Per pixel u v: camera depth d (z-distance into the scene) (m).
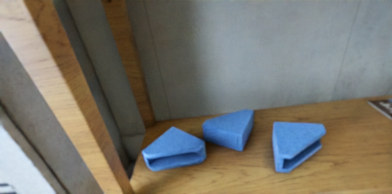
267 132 0.496
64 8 0.468
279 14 0.495
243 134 0.437
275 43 0.533
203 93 0.612
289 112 0.553
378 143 0.422
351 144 0.429
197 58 0.554
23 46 0.201
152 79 0.587
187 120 0.587
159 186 0.404
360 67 0.569
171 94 0.614
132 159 0.741
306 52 0.546
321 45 0.536
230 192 0.372
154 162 0.448
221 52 0.546
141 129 0.686
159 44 0.534
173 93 0.612
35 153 0.346
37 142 0.352
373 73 0.579
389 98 0.546
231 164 0.427
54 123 0.396
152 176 0.428
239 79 0.588
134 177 0.432
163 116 0.657
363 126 0.470
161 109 0.643
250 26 0.510
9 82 0.314
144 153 0.421
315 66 0.567
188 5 0.484
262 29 0.514
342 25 0.509
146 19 0.501
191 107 0.639
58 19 0.221
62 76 0.219
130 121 0.668
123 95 0.615
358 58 0.555
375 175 0.362
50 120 0.386
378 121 0.477
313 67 0.569
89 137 0.267
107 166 0.298
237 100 0.626
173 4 0.483
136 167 0.456
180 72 0.576
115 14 0.424
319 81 0.592
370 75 0.582
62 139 0.412
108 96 0.617
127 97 0.619
